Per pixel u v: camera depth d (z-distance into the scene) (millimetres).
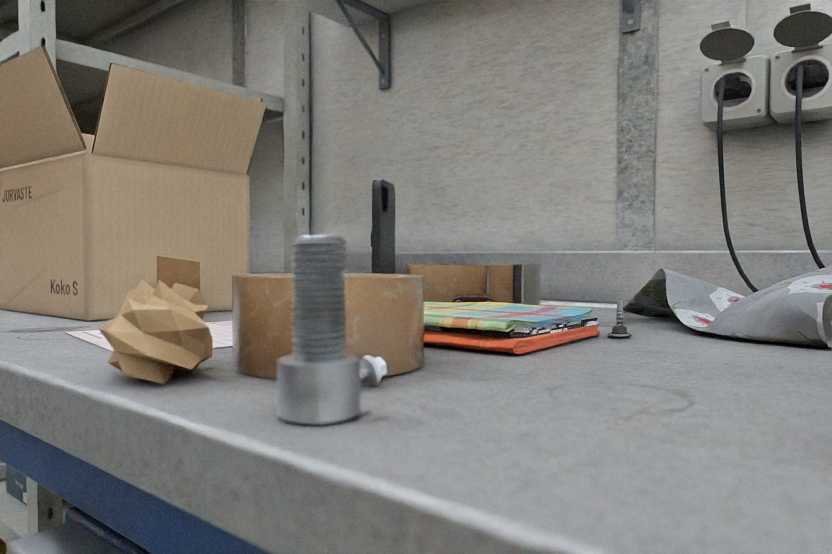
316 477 173
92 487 330
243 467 195
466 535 140
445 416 226
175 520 276
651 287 568
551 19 884
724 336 469
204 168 636
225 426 211
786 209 705
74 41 1780
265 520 188
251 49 1333
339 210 1171
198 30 1462
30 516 856
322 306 214
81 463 338
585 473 167
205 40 1444
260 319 292
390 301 298
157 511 286
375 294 293
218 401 248
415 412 232
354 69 1137
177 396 256
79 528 342
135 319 270
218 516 204
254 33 1325
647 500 148
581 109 859
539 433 205
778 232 710
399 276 320
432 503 148
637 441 196
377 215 834
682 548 124
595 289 820
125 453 245
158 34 1579
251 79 1335
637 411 235
